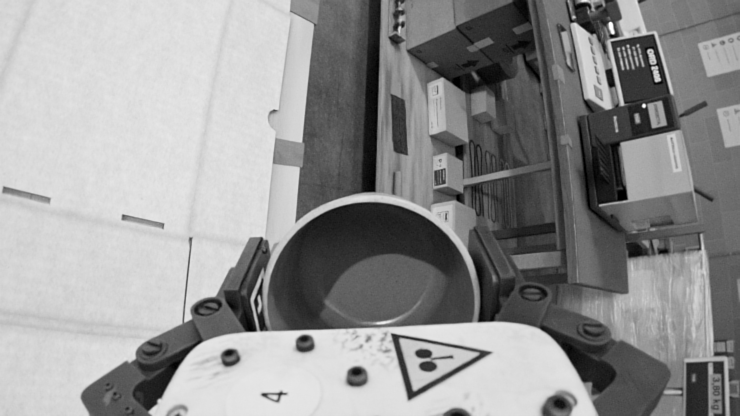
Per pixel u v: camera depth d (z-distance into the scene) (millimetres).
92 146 269
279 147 394
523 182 3085
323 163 1648
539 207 3259
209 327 122
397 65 1802
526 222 3014
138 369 117
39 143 241
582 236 1004
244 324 140
